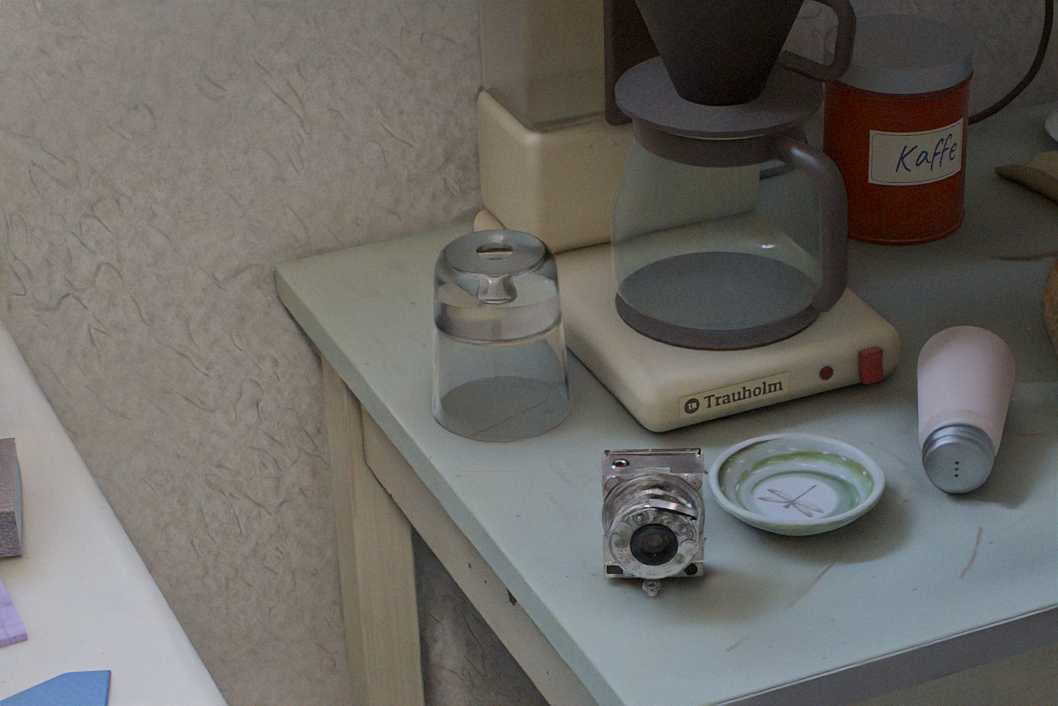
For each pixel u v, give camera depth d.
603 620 1.445
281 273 1.771
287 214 1.780
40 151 1.677
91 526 1.307
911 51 1.756
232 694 1.962
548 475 1.564
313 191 1.780
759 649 1.423
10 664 1.213
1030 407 1.629
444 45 1.767
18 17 1.624
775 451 1.553
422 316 1.721
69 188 1.699
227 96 1.716
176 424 1.825
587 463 1.575
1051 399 1.636
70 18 1.640
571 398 1.636
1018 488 1.554
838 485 1.537
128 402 1.799
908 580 1.476
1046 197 1.863
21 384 1.421
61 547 1.291
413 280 1.761
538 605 1.469
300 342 1.835
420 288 1.752
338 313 1.724
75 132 1.681
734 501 1.519
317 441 1.883
